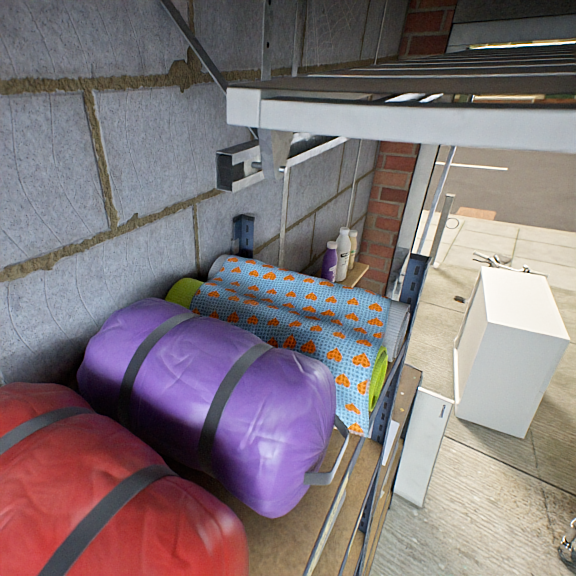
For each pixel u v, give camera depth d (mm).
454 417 2805
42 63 539
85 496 382
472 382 2654
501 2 1576
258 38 909
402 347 859
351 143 1610
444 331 3631
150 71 682
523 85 382
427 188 1964
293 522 546
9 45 505
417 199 1987
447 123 363
